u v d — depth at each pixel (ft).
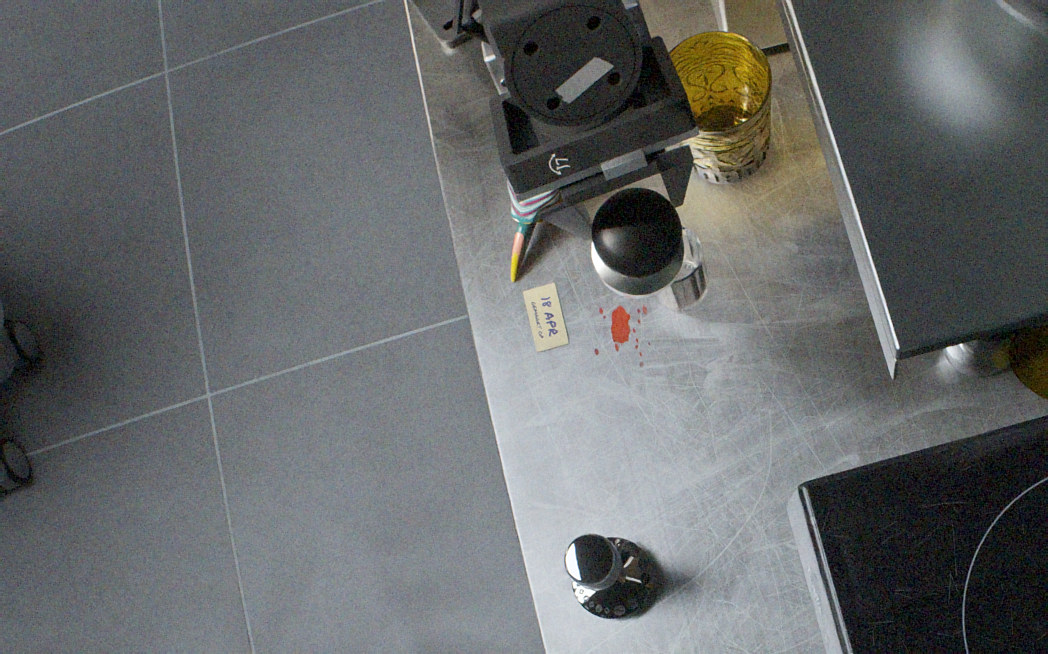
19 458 6.013
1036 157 1.496
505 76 1.686
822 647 2.914
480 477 6.043
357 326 6.191
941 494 2.750
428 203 6.295
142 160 6.392
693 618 2.931
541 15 1.638
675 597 2.941
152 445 6.113
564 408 3.023
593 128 2.042
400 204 6.298
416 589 5.958
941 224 1.484
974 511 2.742
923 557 2.728
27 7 6.598
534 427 3.017
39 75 6.512
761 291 3.062
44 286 6.284
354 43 6.471
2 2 6.612
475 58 3.192
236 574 5.990
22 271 6.304
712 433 3.005
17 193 6.386
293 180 6.340
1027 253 1.475
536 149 2.041
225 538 6.022
